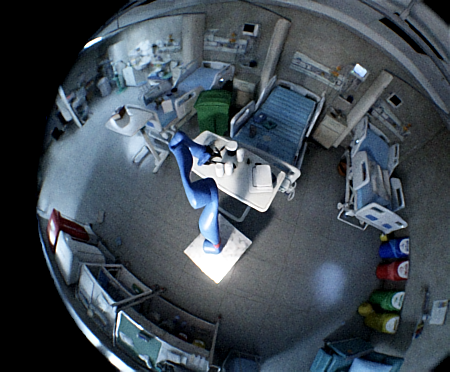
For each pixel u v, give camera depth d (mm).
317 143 2984
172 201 1642
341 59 1585
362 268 1990
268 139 1749
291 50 1722
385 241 2402
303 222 2076
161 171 1749
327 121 2369
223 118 1860
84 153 1126
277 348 1121
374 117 2257
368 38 917
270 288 1542
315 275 1762
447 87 459
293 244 1889
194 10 896
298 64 1903
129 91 2232
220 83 2054
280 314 1399
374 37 816
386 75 1301
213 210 502
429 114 1452
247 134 1703
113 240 1054
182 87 1847
